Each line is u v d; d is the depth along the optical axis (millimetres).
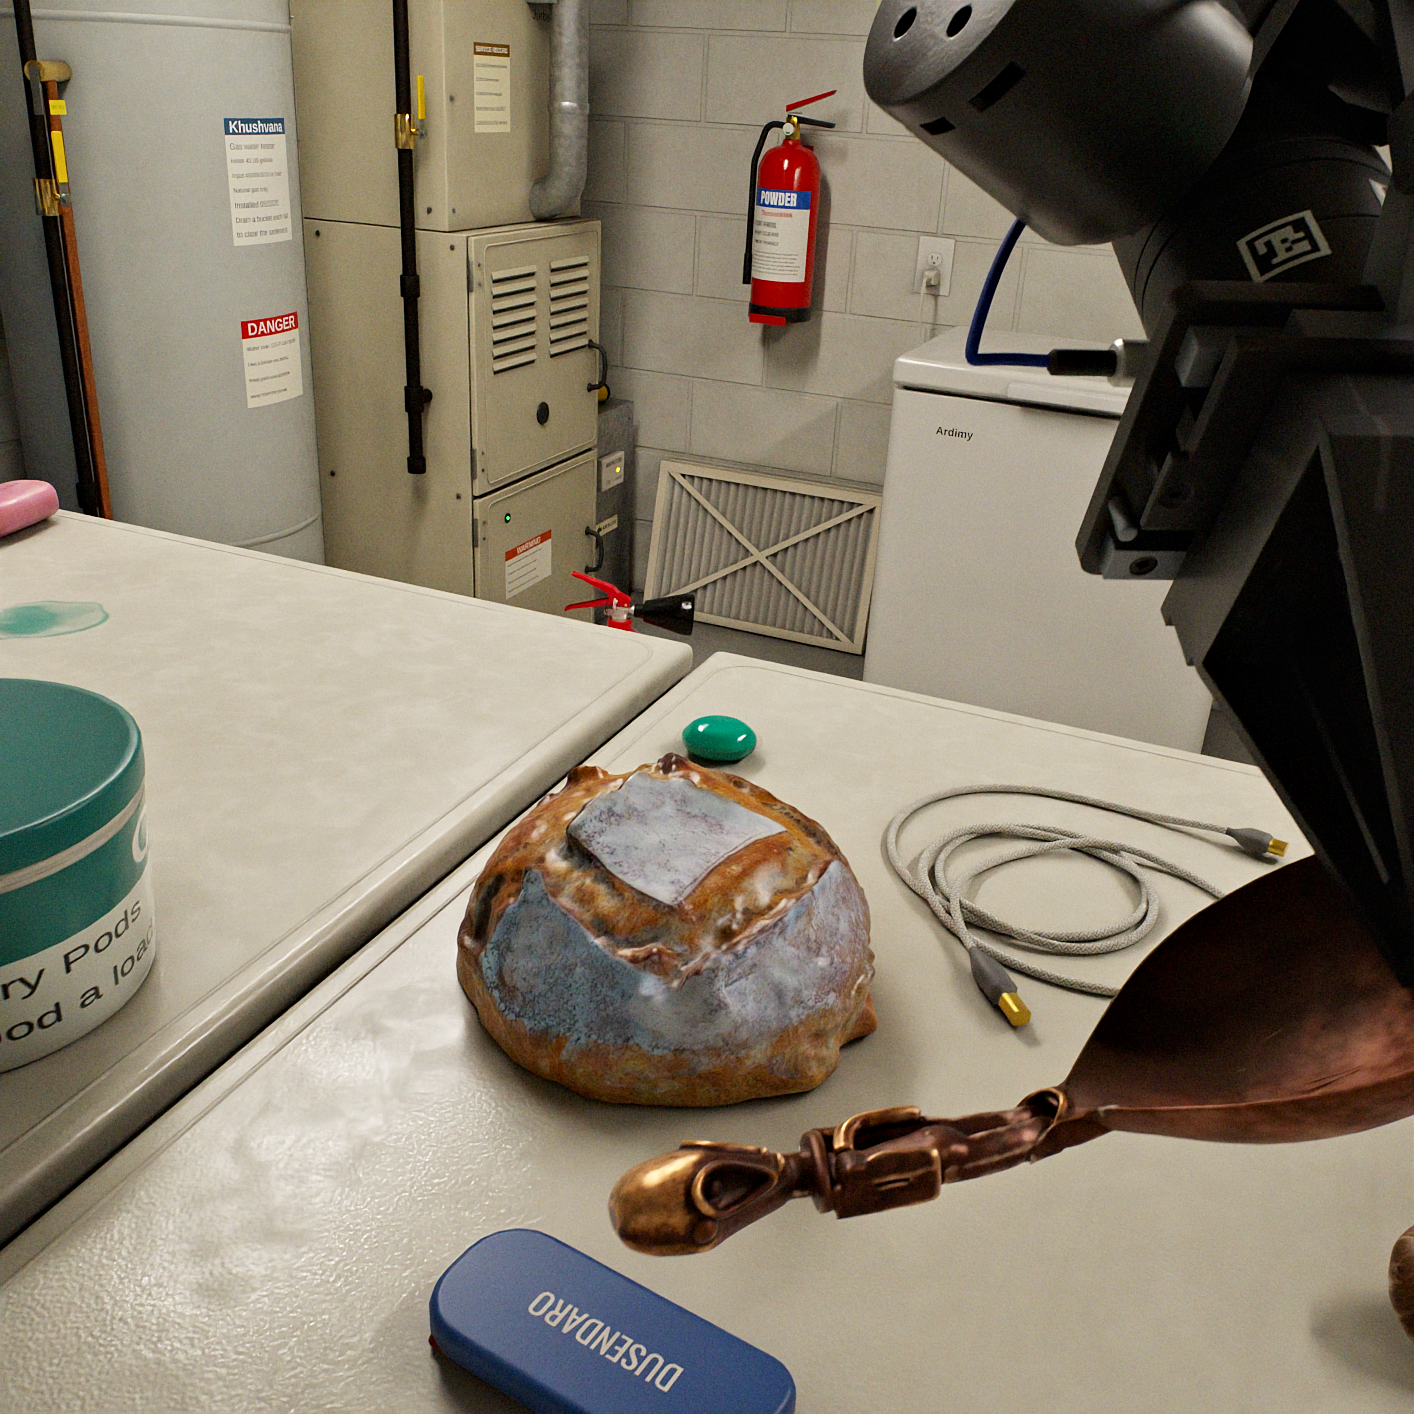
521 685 825
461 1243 430
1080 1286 427
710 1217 195
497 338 2715
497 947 513
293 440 2487
